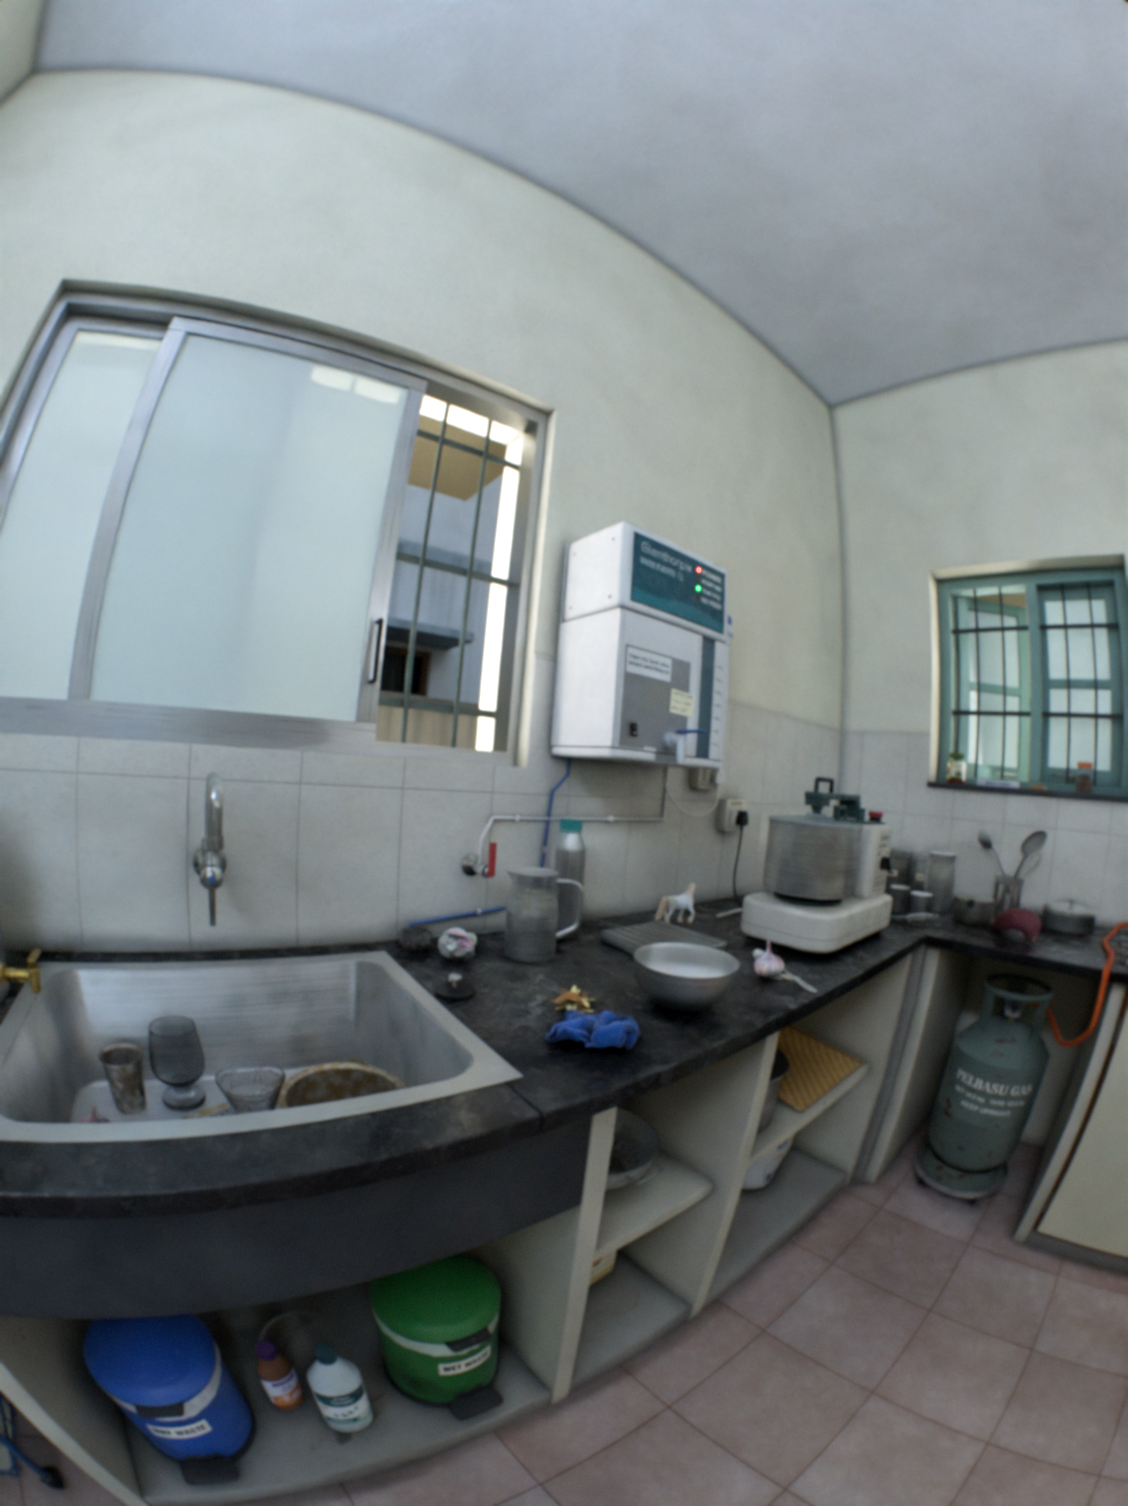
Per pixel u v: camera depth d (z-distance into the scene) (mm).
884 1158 1296
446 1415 554
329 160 716
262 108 552
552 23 454
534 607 1218
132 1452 250
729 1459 475
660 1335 810
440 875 1106
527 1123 512
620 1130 986
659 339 1391
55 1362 251
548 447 1210
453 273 977
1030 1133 1297
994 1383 461
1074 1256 713
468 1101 534
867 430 1936
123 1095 579
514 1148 542
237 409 814
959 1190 1090
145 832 765
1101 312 858
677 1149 962
